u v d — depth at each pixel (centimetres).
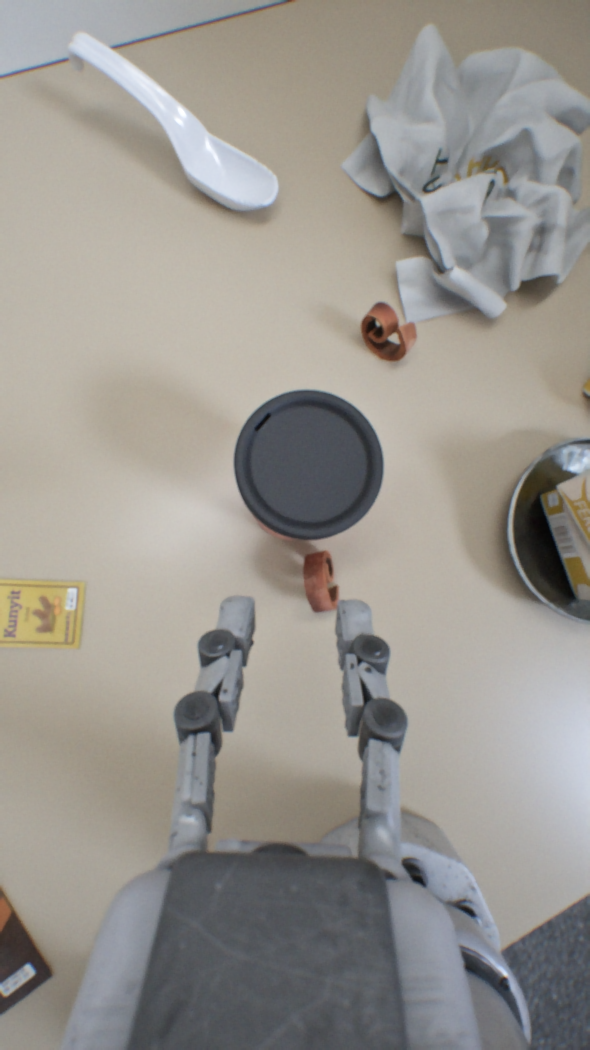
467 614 37.1
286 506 23.6
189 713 11.4
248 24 40.3
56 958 31.4
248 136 39.3
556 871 35.8
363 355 38.4
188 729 11.1
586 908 108.9
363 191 40.0
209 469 36.0
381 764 10.4
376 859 8.6
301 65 40.5
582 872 36.0
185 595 34.8
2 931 30.7
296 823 34.0
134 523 34.9
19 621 32.9
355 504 23.8
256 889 5.5
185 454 35.9
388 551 36.9
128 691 33.6
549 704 37.1
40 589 33.4
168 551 35.0
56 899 31.7
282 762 34.3
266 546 35.8
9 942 30.7
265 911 5.3
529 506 37.7
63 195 36.9
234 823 33.5
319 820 34.2
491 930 30.2
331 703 35.1
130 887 7.3
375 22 41.8
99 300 36.4
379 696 12.3
